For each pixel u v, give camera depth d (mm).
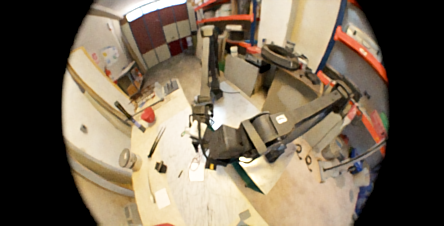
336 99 156
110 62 1079
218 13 2115
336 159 802
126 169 642
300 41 1114
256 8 1072
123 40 1721
